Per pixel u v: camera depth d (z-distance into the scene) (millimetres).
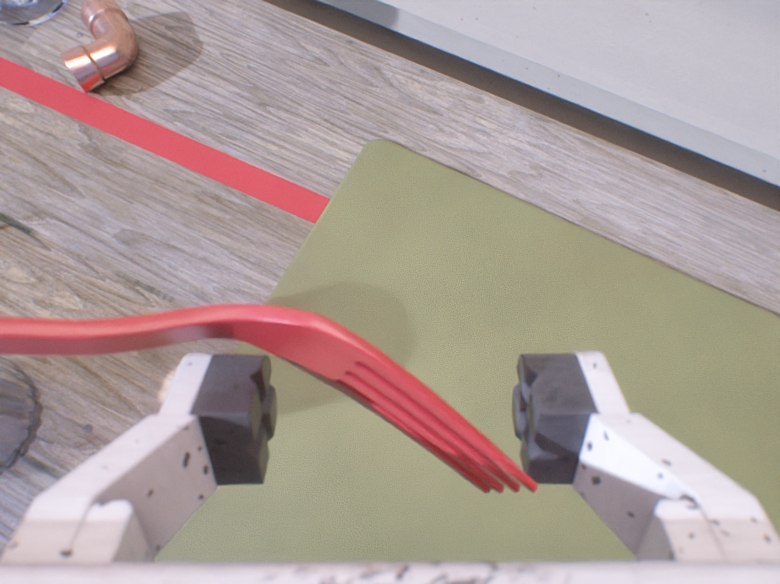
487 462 98
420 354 321
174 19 399
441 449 109
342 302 330
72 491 81
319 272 336
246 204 352
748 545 74
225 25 399
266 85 383
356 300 331
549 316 332
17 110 369
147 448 88
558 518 295
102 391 311
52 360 316
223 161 362
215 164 361
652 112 430
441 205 354
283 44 395
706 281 346
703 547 74
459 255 343
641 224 357
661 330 331
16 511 290
